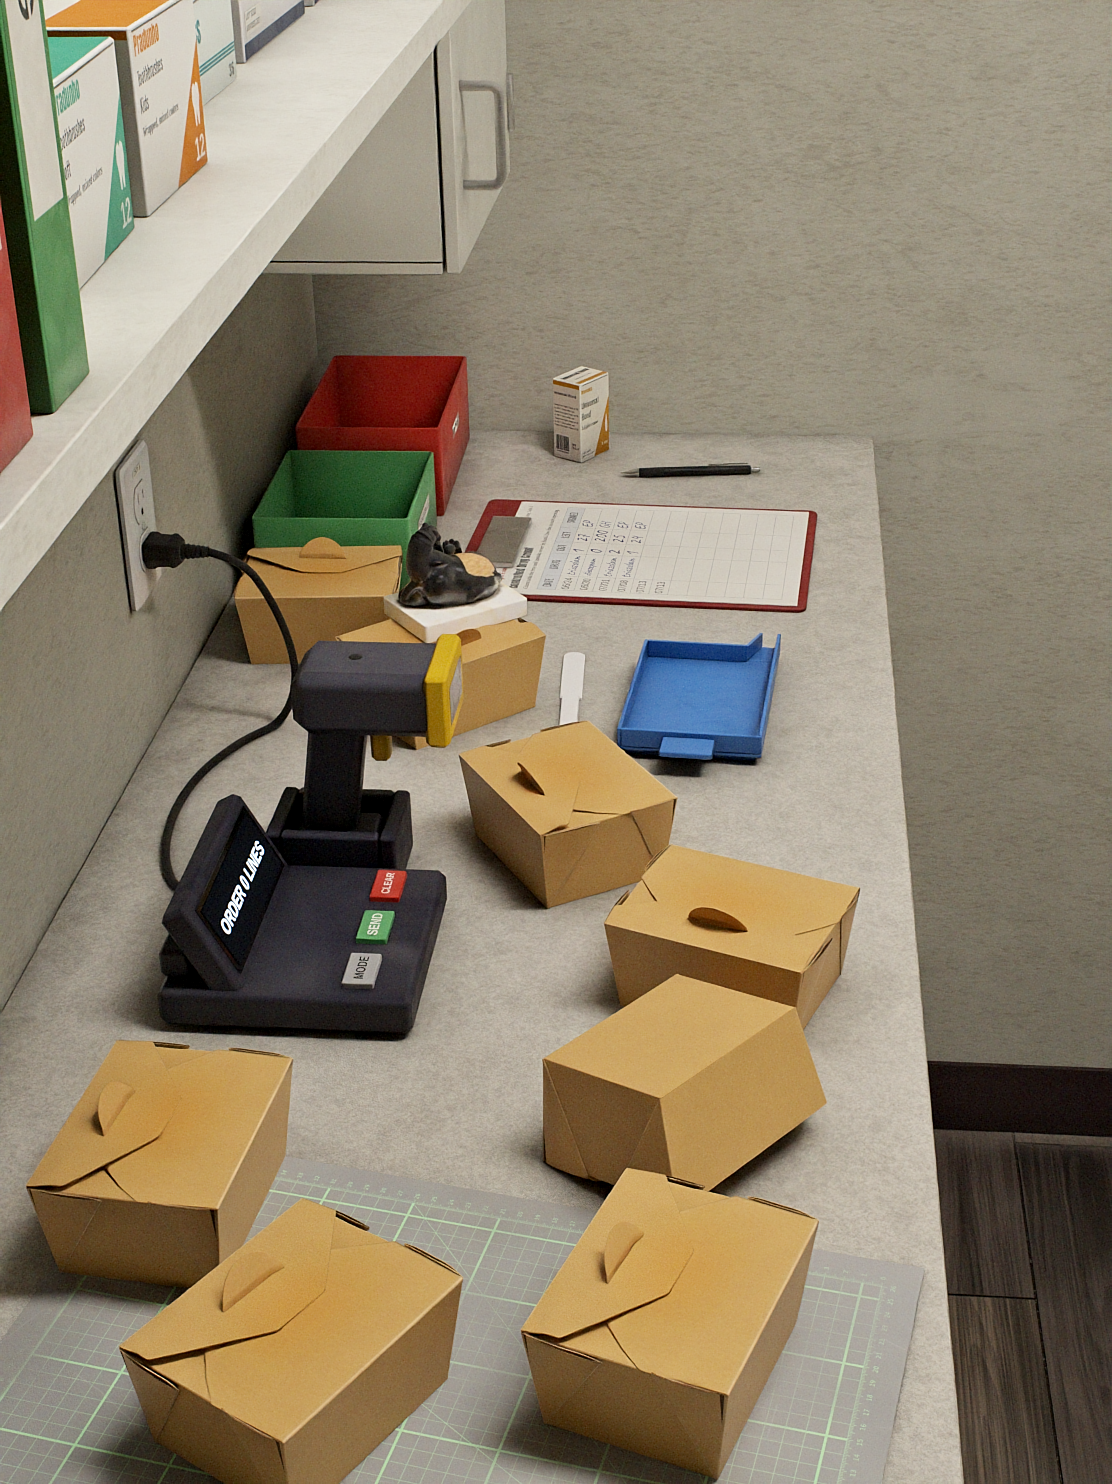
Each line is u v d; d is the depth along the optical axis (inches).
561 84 84.23
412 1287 41.43
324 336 89.98
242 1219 45.85
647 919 52.82
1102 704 94.29
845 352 88.09
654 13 82.64
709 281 87.28
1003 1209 100.23
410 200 65.68
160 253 32.99
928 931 100.57
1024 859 98.28
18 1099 51.21
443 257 66.64
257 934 54.78
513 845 58.82
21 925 56.07
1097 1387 90.28
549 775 59.29
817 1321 43.97
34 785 56.77
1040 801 96.81
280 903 56.39
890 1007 53.73
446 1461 40.90
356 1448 40.52
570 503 83.18
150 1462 41.04
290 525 75.20
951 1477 40.42
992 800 97.03
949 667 94.19
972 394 88.38
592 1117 47.21
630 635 73.03
